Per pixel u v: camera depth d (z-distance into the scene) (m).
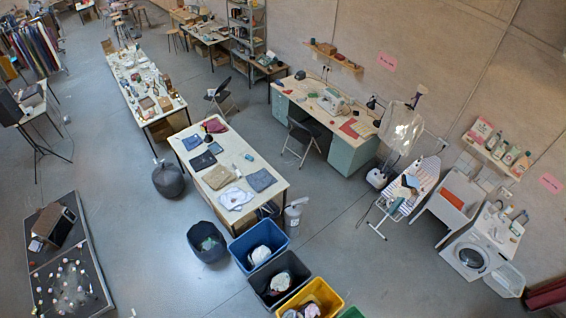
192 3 6.655
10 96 2.761
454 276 2.905
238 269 2.987
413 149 3.443
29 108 3.668
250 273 2.355
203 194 3.377
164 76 3.833
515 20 1.691
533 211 2.285
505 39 1.846
